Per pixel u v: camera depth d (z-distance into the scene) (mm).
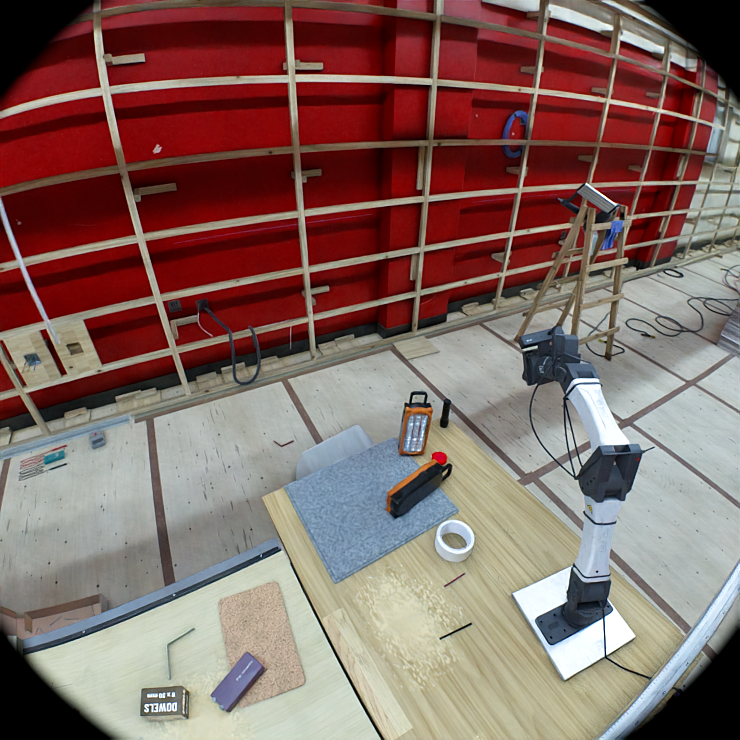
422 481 1124
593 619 858
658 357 3110
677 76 3200
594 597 798
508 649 835
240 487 2065
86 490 2004
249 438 2358
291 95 1981
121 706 703
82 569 1640
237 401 2635
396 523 1109
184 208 2211
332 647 886
